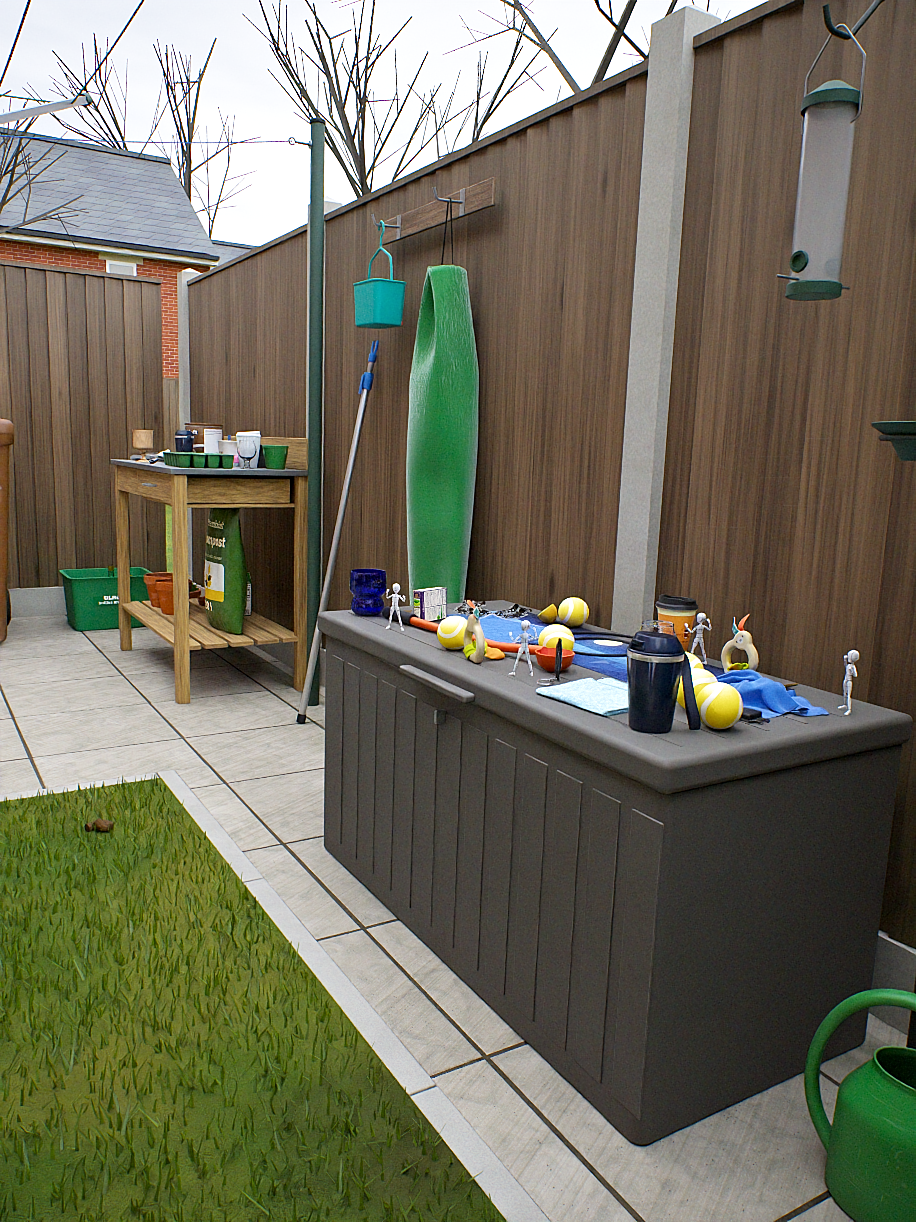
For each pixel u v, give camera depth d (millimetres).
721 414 1894
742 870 1328
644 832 1257
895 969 1613
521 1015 1551
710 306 1893
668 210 1930
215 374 4739
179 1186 1216
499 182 2508
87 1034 1527
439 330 2535
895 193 1538
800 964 1439
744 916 1348
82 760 2805
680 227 1944
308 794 2600
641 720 1315
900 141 1525
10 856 2105
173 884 2048
